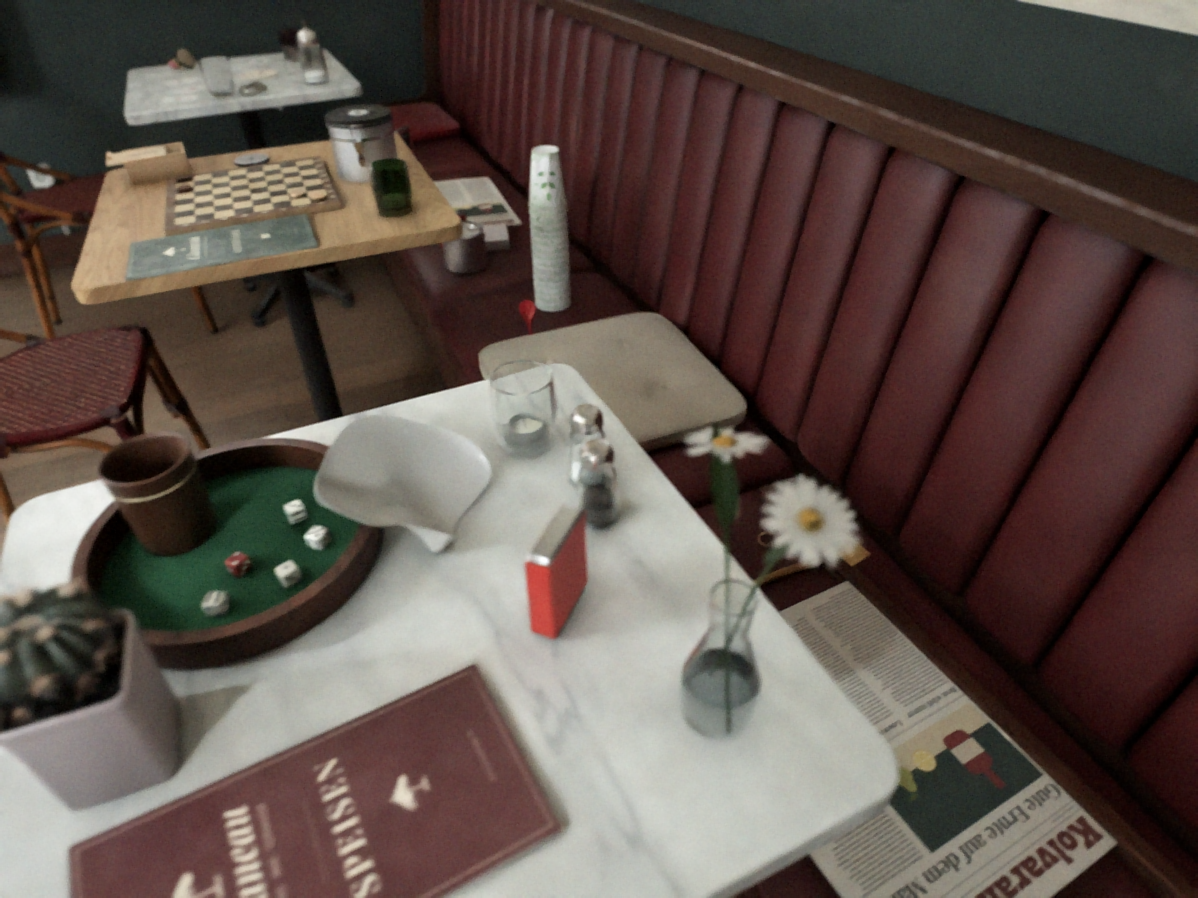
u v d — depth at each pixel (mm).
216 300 2675
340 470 688
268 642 598
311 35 2064
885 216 1023
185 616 627
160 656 579
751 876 479
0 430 1311
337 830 489
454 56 2738
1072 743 847
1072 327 812
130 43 2604
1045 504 868
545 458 801
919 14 1007
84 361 1494
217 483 760
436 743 538
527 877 472
